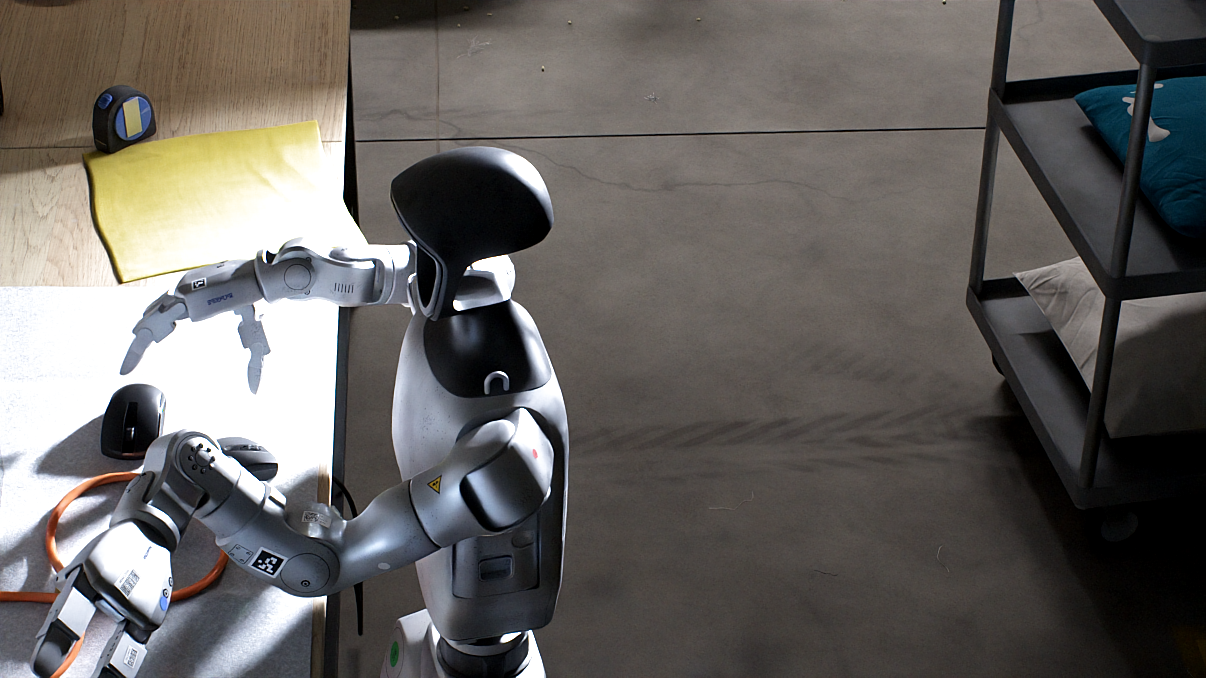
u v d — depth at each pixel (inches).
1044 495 156.75
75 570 82.41
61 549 97.79
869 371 166.78
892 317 171.69
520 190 87.24
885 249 178.26
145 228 115.85
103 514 99.49
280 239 115.23
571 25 203.39
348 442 160.15
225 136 122.25
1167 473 149.66
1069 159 150.28
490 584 93.46
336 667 132.91
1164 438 152.33
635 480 157.46
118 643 81.98
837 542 152.96
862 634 146.48
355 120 191.33
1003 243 179.03
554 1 206.55
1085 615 148.00
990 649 145.59
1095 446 145.45
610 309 172.06
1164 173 144.60
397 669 105.01
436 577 93.97
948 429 161.93
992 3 207.13
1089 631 146.90
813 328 170.57
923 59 199.68
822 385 165.50
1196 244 143.20
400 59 198.74
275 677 92.29
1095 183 148.20
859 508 155.54
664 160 187.31
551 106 193.30
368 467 158.18
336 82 126.58
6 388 105.86
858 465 158.90
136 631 83.02
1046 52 200.79
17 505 99.87
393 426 94.48
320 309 110.74
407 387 92.74
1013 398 164.62
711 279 175.05
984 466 158.96
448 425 89.64
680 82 196.40
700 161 187.26
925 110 193.46
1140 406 148.70
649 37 201.98
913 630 146.80
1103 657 145.16
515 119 191.72
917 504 155.91
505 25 203.27
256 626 94.31
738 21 204.23
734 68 198.22
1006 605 148.61
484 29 202.71
